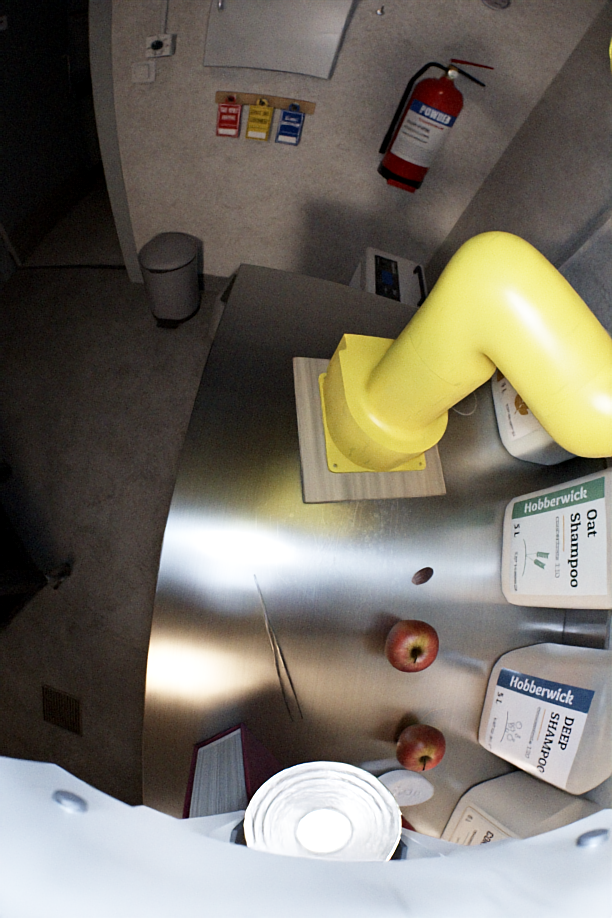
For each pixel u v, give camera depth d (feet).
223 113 2.015
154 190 3.045
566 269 1.565
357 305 1.552
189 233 3.799
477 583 1.260
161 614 0.999
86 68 2.401
